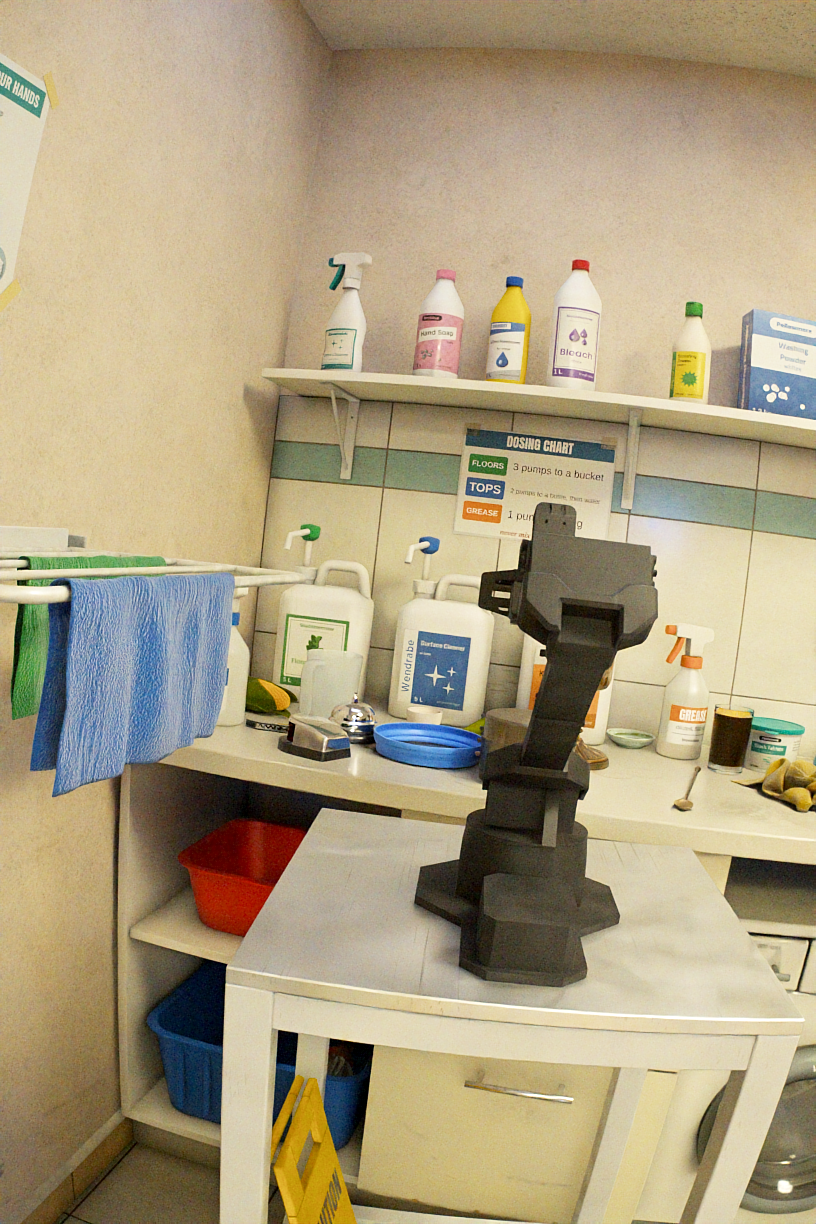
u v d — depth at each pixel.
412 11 1.666
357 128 1.878
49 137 1.016
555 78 1.772
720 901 0.952
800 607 1.735
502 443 1.847
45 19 0.928
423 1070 1.355
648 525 1.794
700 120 1.710
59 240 1.097
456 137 1.831
